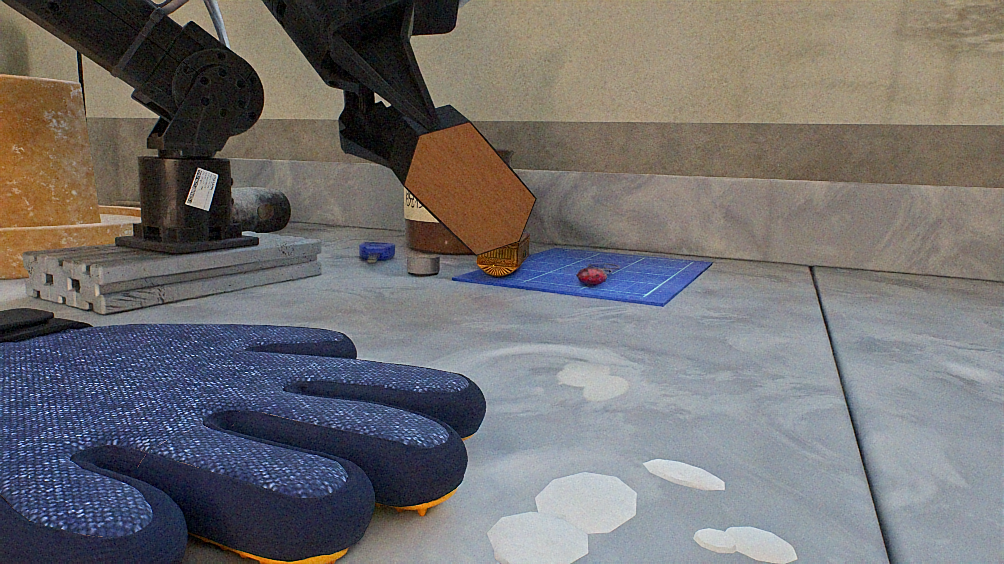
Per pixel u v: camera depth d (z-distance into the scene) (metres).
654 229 0.756
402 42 0.424
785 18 0.690
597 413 0.266
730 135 0.728
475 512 0.188
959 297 0.547
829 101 0.685
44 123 0.507
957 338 0.409
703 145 0.741
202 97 0.442
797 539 0.180
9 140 0.492
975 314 0.482
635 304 0.476
